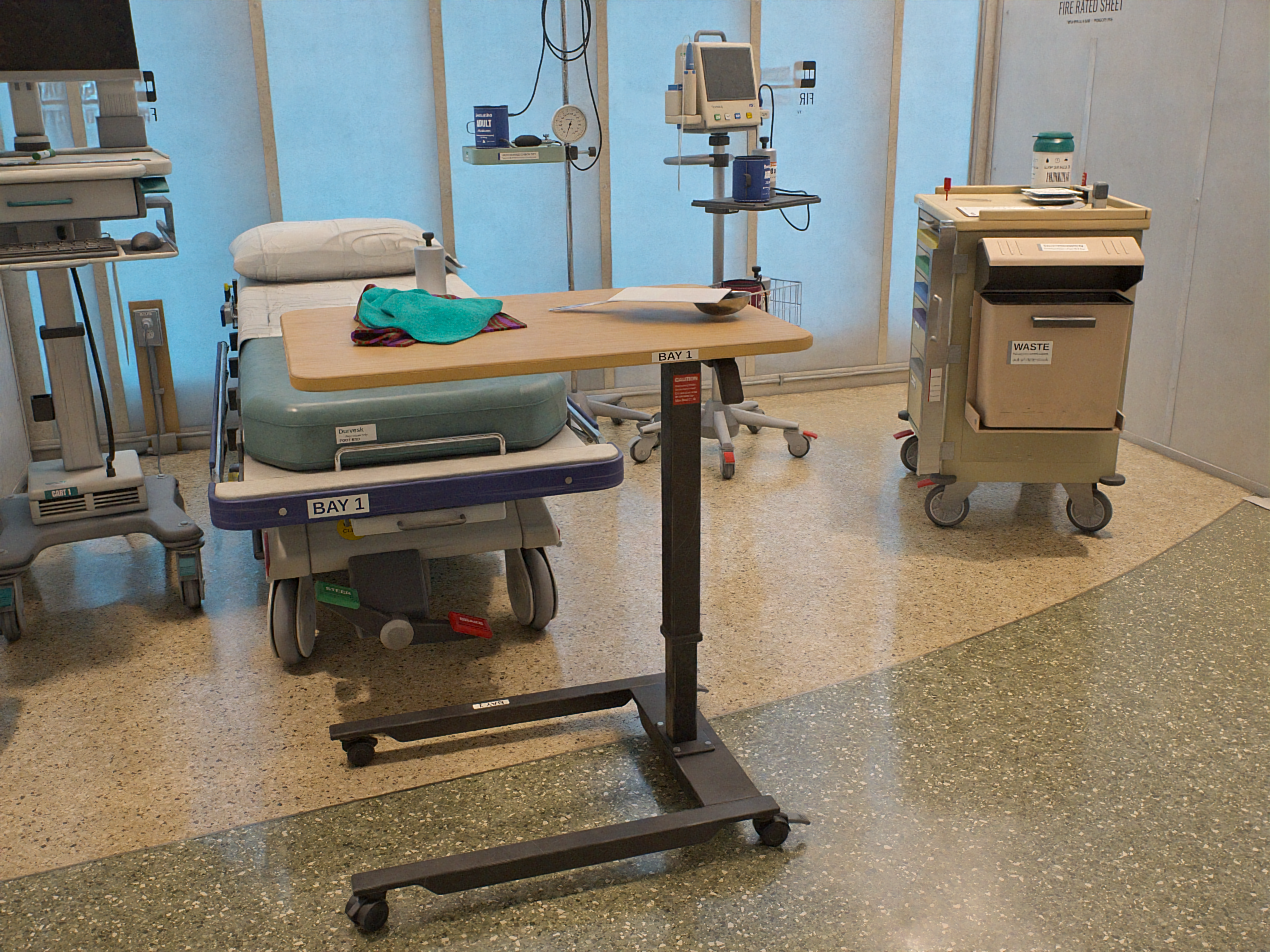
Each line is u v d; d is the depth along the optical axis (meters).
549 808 2.183
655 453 4.197
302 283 3.653
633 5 4.313
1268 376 3.627
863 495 3.752
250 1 3.952
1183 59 3.816
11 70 2.749
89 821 2.165
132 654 2.792
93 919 1.912
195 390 4.267
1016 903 1.915
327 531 2.589
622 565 3.251
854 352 4.982
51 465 3.188
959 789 2.220
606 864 2.027
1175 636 2.798
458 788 2.249
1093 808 2.156
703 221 4.628
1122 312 3.018
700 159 3.852
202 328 4.213
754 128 3.918
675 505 2.078
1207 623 2.860
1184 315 3.929
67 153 2.938
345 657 2.762
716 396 4.124
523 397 2.418
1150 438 4.145
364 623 2.451
